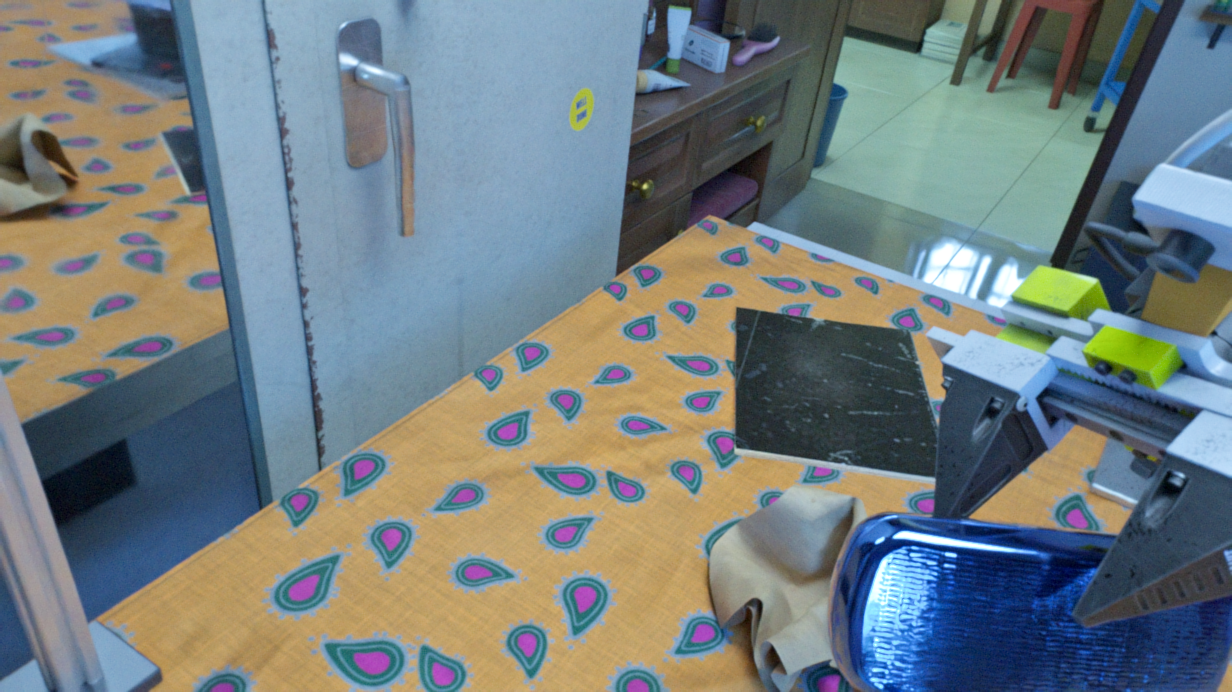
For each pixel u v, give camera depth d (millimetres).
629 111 1104
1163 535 315
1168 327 345
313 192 724
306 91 683
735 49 1878
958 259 2903
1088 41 4375
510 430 760
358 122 739
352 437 882
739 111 1815
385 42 736
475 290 962
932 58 4783
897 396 855
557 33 917
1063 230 2884
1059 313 392
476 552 647
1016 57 4581
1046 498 766
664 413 802
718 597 616
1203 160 2581
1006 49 4312
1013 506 753
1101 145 2728
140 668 535
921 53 4795
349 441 881
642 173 1552
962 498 381
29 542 461
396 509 673
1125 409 356
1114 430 360
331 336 803
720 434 787
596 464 737
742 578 608
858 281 1046
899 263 2838
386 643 578
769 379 855
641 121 1482
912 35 4781
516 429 762
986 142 3833
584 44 964
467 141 860
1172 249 317
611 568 648
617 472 732
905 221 3102
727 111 1755
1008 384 381
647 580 642
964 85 4476
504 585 625
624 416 793
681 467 745
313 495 676
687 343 900
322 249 755
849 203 3180
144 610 581
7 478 439
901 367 897
